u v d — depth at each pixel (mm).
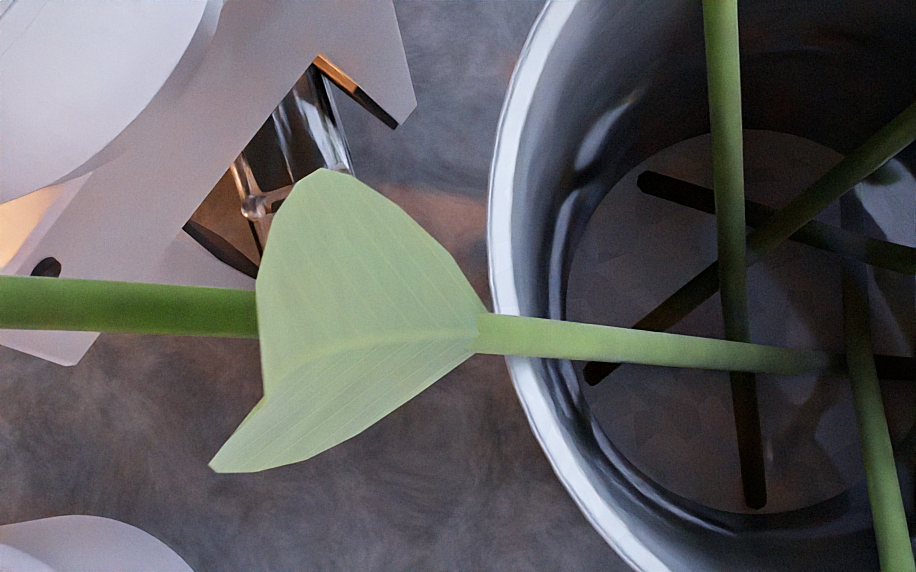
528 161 289
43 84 259
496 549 489
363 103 431
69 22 253
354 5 351
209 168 347
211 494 491
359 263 175
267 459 172
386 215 197
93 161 309
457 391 492
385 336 177
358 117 498
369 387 192
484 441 491
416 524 490
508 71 499
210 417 493
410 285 198
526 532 489
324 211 165
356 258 174
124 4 262
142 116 305
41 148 273
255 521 490
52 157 277
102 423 493
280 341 121
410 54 499
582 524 489
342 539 490
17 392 494
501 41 499
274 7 328
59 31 253
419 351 202
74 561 390
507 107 263
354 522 490
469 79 499
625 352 275
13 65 250
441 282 214
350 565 489
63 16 251
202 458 492
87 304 158
